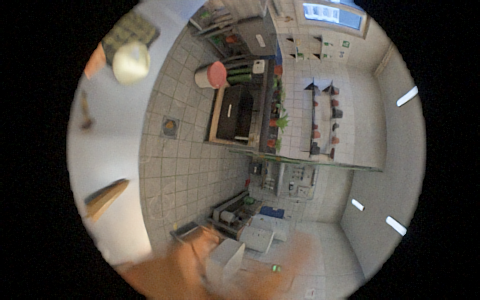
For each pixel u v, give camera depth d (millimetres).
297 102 1849
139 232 162
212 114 1745
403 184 614
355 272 645
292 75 1896
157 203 1013
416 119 380
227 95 1667
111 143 125
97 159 98
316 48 1449
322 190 2783
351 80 1479
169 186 1175
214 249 1048
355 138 1464
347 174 2555
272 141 1600
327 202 2693
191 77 1251
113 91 110
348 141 1508
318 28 1018
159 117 992
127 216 145
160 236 979
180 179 1326
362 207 1571
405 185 563
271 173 3330
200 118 1534
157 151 1020
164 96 993
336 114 1406
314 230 2319
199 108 1486
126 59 107
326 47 1330
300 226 2567
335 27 886
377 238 754
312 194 2855
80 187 53
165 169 1123
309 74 1782
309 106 1774
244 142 2038
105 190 108
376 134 1291
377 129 1282
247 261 1409
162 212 1063
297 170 3064
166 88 990
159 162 1050
